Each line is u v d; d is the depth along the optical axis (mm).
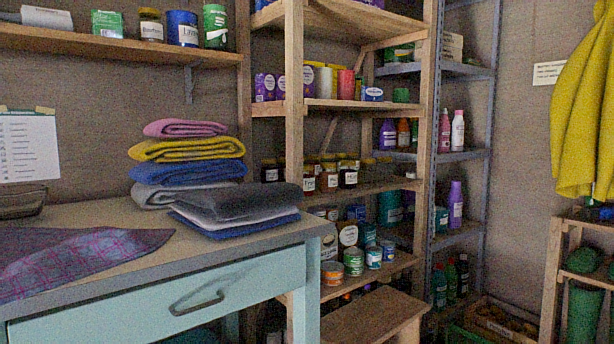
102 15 892
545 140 1668
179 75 1196
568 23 1560
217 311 691
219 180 1099
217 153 1033
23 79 942
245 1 1269
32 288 490
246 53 1293
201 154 998
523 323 1781
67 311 531
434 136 1508
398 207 1869
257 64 1379
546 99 1652
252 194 744
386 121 1823
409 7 1929
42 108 972
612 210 1310
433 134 1502
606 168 1260
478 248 1970
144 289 599
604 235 1511
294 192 809
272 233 753
